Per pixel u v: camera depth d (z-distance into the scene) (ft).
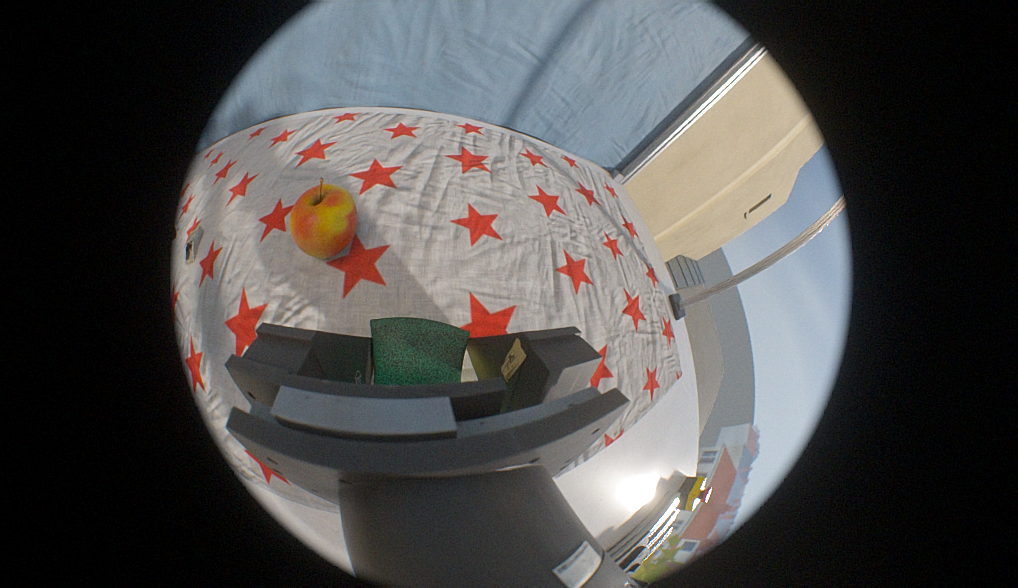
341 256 0.434
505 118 1.098
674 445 0.651
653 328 0.916
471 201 0.719
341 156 0.539
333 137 0.548
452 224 0.640
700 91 0.647
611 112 1.044
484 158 0.878
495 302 0.591
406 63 0.578
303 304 0.334
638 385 0.702
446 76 0.728
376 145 0.637
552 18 0.427
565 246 0.839
